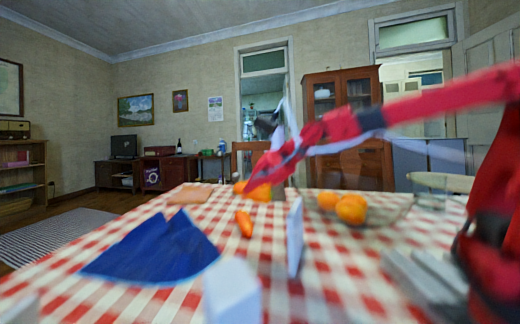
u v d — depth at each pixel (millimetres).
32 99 2245
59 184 2482
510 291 101
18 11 2068
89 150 2897
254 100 6709
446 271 216
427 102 124
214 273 153
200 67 2787
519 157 107
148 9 2119
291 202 507
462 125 1788
